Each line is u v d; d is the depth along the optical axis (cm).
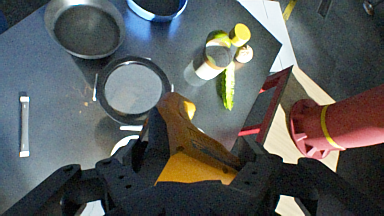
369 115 44.9
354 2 317.8
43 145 36.8
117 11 43.2
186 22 55.9
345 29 287.2
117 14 43.7
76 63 42.2
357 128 48.5
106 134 41.4
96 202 38.1
